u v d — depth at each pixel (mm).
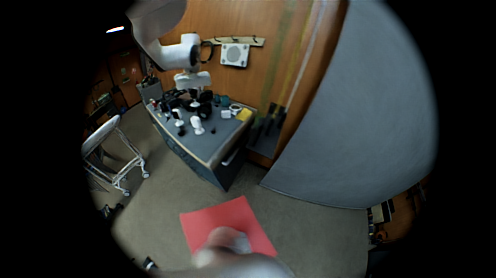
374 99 189
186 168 1026
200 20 360
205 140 458
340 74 222
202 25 397
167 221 437
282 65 503
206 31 438
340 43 154
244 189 1067
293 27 317
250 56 527
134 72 956
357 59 154
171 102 529
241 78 658
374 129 245
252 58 533
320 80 465
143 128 1127
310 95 554
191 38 171
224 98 685
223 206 313
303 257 423
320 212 911
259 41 430
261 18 324
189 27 406
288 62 477
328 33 259
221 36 460
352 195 619
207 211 274
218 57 588
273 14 288
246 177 1198
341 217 800
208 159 386
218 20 364
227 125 585
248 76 630
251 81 649
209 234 203
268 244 217
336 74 230
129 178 433
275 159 1121
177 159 1061
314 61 410
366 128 269
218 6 271
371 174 372
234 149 605
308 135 437
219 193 945
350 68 189
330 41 287
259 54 501
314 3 155
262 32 392
